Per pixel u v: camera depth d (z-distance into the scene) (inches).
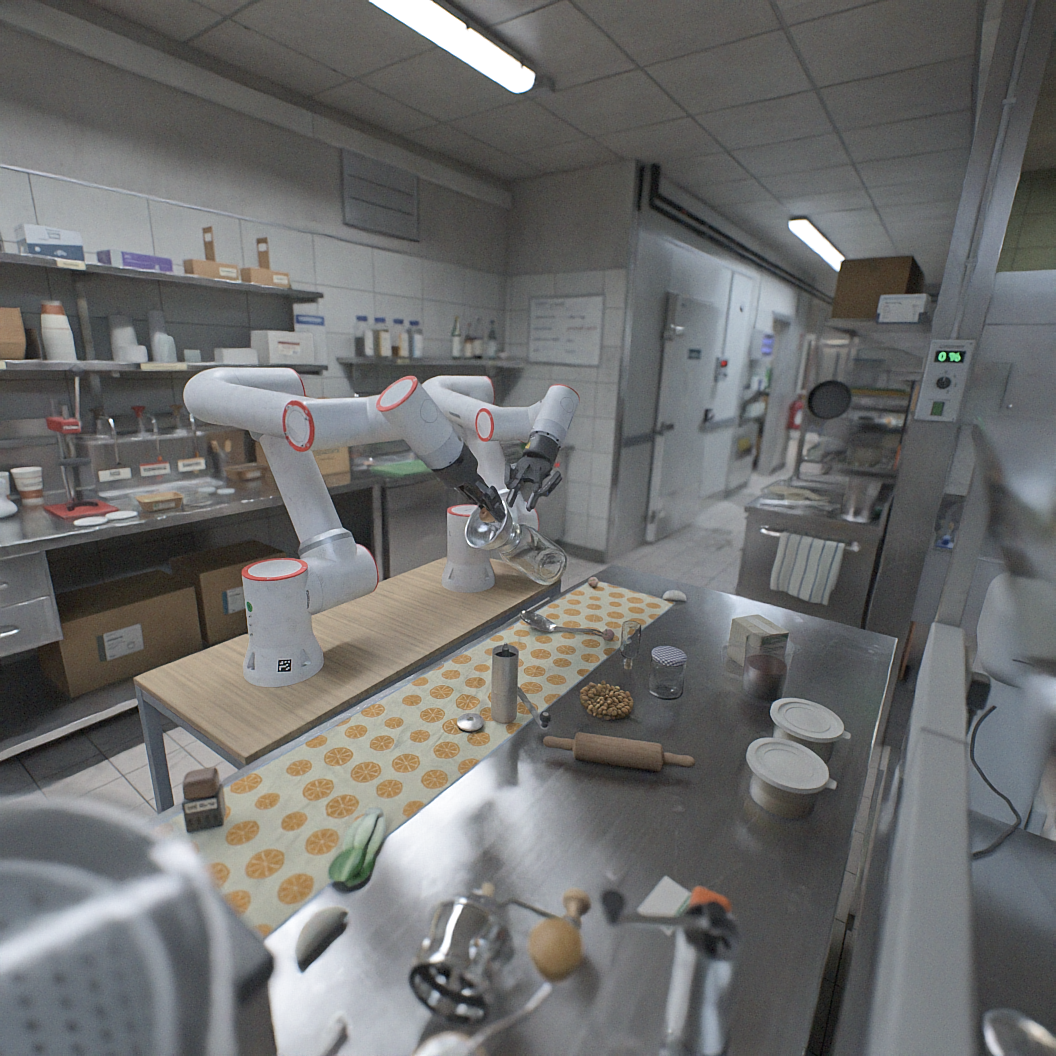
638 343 162.60
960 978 13.17
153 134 94.95
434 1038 16.13
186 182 100.11
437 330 153.94
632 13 83.00
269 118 107.39
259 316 114.74
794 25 84.71
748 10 81.32
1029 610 6.62
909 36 86.19
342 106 118.19
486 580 61.27
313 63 100.89
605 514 168.17
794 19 83.03
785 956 24.59
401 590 60.42
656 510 188.42
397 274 139.88
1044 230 141.11
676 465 194.78
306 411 33.64
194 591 95.32
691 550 187.44
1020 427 23.44
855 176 149.49
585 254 155.24
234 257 108.77
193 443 100.69
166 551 109.06
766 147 131.96
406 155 133.30
